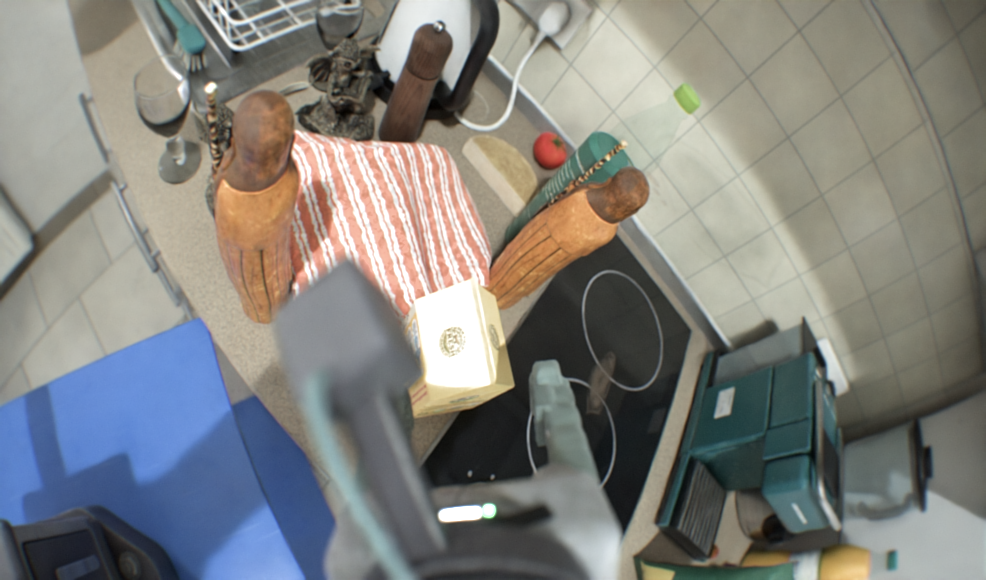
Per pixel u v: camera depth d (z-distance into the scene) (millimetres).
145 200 297
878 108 329
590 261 597
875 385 513
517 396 446
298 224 357
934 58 237
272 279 274
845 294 487
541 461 428
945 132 268
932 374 415
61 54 439
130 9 330
